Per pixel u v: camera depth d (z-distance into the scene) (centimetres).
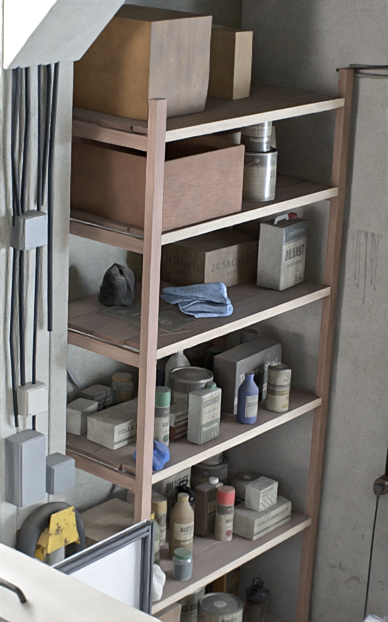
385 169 505.6
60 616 253.8
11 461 440.3
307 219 532.2
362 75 500.5
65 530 453.4
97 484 530.4
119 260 509.7
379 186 508.8
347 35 502.9
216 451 488.6
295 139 527.6
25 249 418.9
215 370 514.5
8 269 424.1
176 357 515.5
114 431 479.1
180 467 474.5
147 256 437.1
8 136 410.9
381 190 508.6
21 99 411.8
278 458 566.9
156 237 435.9
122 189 447.1
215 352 546.4
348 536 552.9
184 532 509.2
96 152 450.7
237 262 515.2
